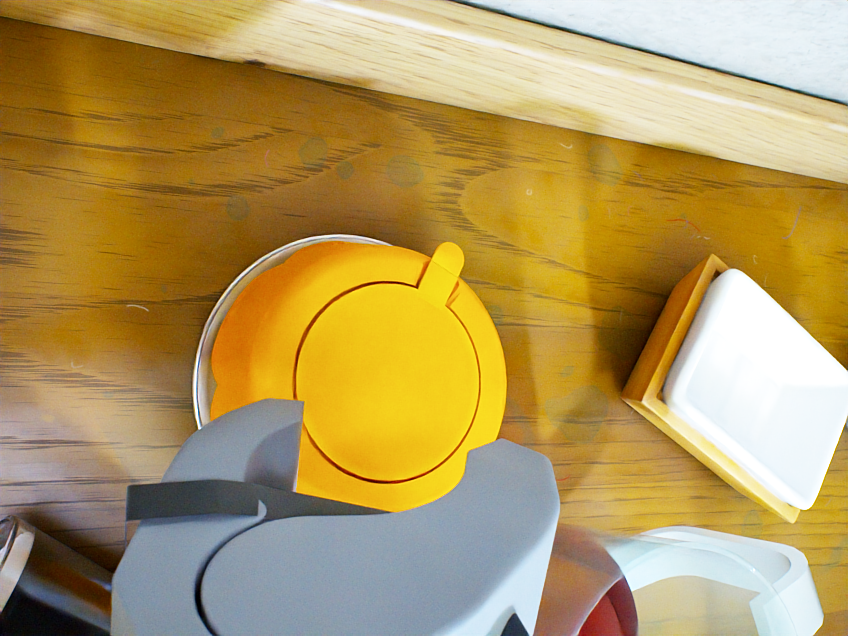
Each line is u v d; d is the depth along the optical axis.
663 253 0.442
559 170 0.416
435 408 0.310
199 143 0.332
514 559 0.154
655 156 0.448
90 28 0.310
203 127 0.333
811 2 0.318
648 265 0.436
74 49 0.314
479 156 0.394
